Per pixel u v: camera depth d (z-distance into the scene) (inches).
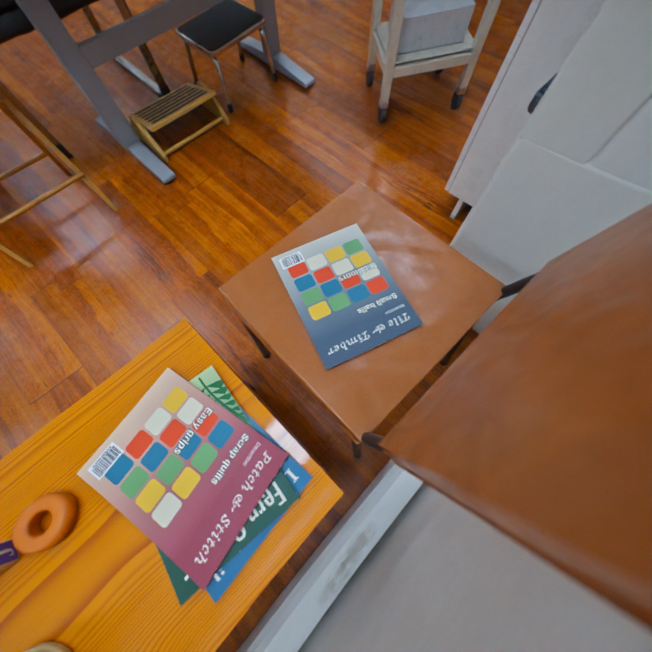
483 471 6.65
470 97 56.88
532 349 9.30
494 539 14.83
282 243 23.86
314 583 24.31
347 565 24.65
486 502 6.33
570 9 24.93
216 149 54.77
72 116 59.23
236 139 55.57
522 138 20.16
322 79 61.06
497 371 10.00
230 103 57.20
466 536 16.77
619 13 14.46
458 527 18.03
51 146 42.95
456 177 41.00
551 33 26.44
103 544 16.69
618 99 16.24
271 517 16.42
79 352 40.70
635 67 15.20
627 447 4.67
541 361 8.33
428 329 20.59
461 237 29.37
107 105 47.48
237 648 28.74
